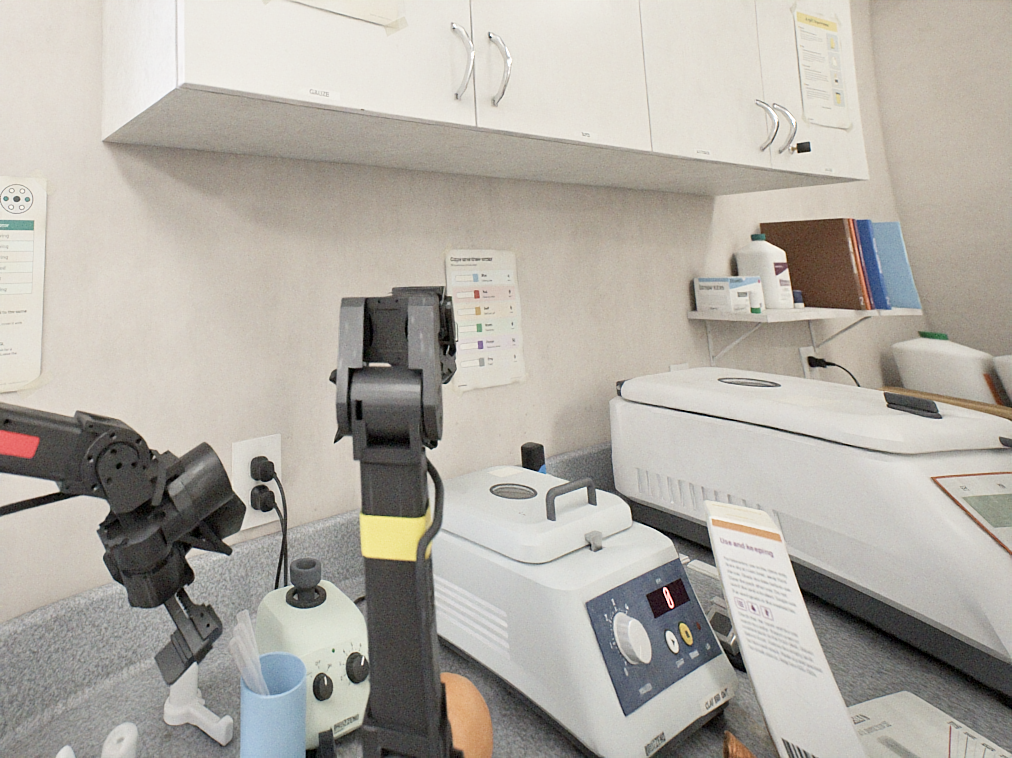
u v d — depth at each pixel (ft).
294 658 2.322
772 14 4.954
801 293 6.157
